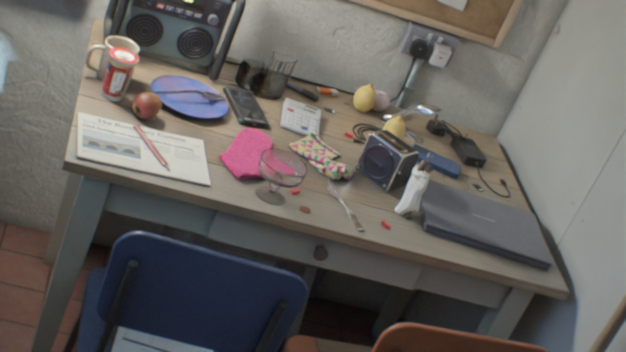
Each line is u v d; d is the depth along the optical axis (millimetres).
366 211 2485
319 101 2906
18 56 2932
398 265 2476
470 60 3073
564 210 2707
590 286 2496
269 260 3371
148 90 2596
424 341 2022
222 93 2730
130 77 2470
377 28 2992
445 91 3117
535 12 3014
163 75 2694
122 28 2657
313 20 2961
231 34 2683
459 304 3149
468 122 3179
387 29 2997
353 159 2687
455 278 2540
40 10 2869
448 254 2456
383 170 2580
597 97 2700
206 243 2817
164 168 2307
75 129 2319
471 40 3040
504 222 2647
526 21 3026
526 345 2078
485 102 3150
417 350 2036
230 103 2687
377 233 2418
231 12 2925
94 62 2616
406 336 2006
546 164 2865
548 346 2604
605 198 2537
